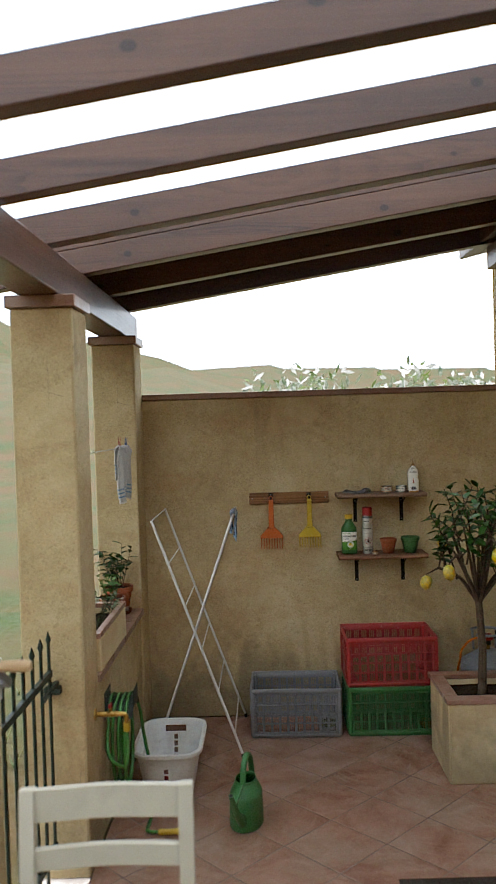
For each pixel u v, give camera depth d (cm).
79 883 317.3
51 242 303.8
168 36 181.3
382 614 490.5
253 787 356.7
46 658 318.5
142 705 467.3
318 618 491.3
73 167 242.6
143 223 302.9
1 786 217.8
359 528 489.6
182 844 187.4
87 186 247.2
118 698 364.8
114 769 357.3
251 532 490.9
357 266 482.0
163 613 493.0
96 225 303.3
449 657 490.4
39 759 319.5
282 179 301.6
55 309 315.4
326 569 490.6
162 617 493.1
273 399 488.8
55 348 315.6
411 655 455.0
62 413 316.2
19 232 264.3
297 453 489.3
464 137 300.0
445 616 489.9
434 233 421.0
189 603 492.6
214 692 493.6
